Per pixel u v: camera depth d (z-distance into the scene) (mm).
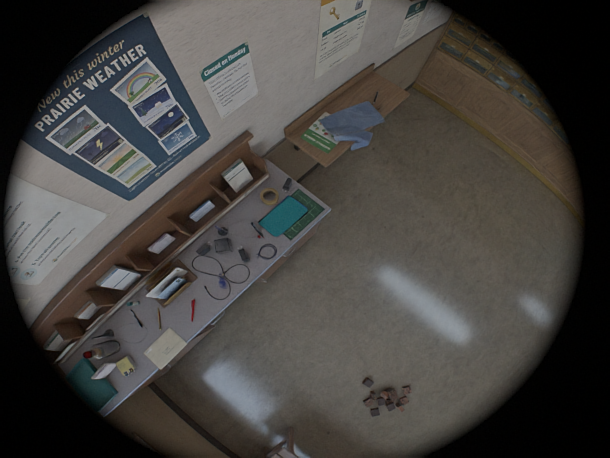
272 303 2276
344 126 1552
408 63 2184
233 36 740
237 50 798
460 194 2560
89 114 597
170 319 1341
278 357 2151
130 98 657
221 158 1175
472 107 2592
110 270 1194
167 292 1318
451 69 2401
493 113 2458
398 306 2264
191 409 2019
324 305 2271
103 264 1131
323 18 946
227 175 1354
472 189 2576
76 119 577
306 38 988
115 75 570
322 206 1515
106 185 829
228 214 1503
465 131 2776
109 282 1221
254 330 2214
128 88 628
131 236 1089
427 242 2423
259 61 916
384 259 2381
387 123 2792
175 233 1441
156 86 690
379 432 1960
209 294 1375
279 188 1547
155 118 780
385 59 1744
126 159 816
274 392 2069
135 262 1235
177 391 2061
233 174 1382
